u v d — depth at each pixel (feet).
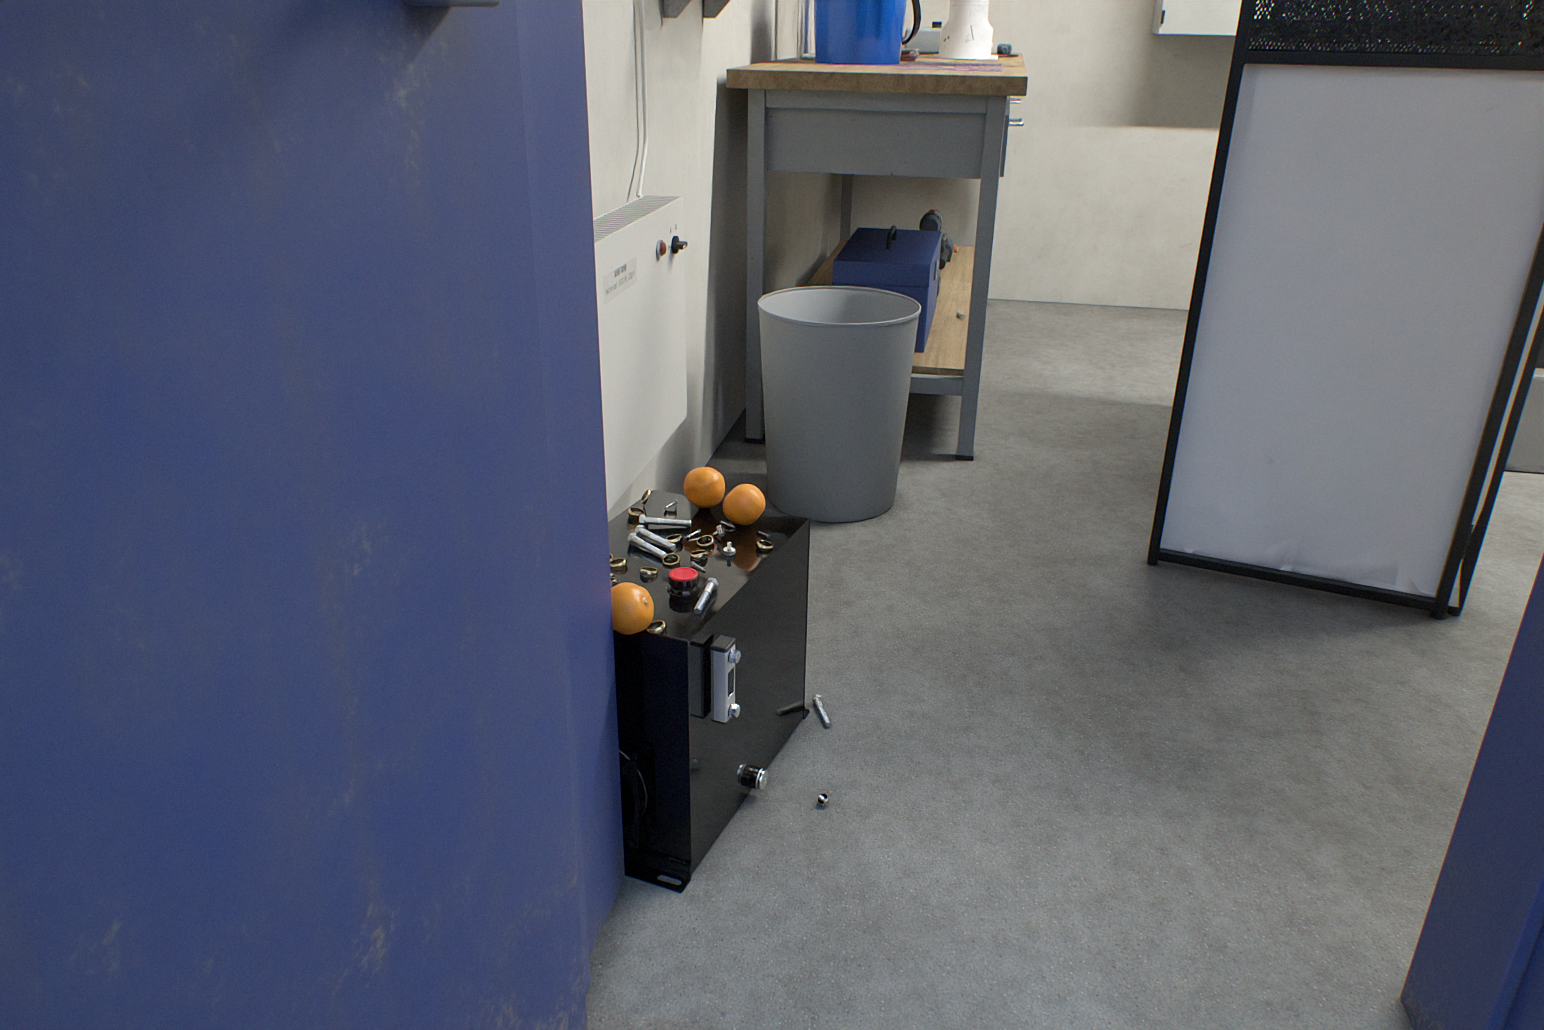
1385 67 5.968
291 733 2.216
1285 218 6.418
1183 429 7.080
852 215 14.372
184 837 2.002
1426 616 6.846
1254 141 6.341
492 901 3.063
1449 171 6.021
